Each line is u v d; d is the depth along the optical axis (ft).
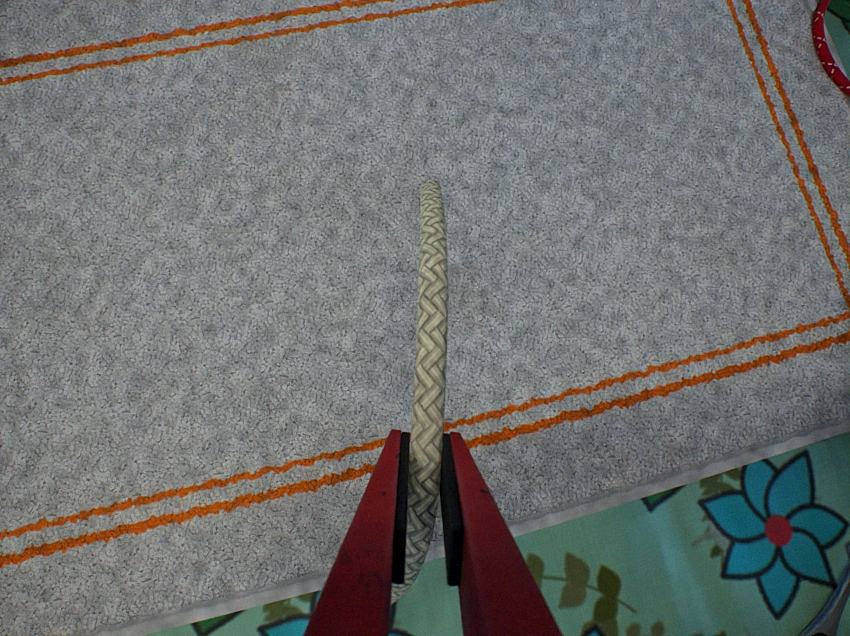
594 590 0.833
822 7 1.047
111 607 0.772
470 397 0.868
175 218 0.896
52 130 0.913
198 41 0.966
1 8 0.953
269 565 0.797
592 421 0.873
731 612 0.840
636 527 0.857
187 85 0.947
